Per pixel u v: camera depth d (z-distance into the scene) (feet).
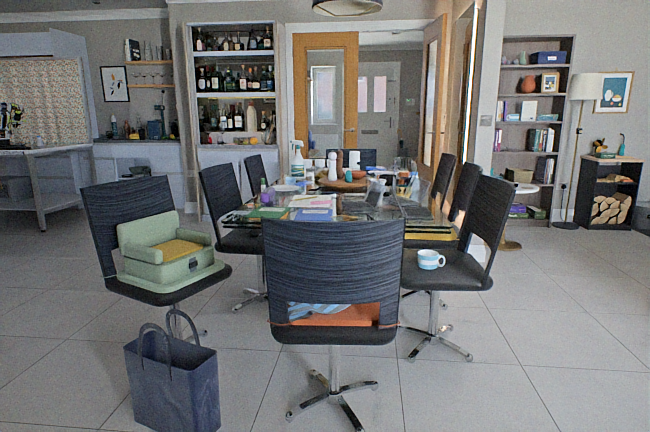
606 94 13.901
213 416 5.145
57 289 9.487
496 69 9.914
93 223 6.024
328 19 14.291
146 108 17.965
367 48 26.233
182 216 16.072
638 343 7.162
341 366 6.559
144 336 5.487
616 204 13.837
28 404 5.740
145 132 17.495
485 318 8.052
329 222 4.049
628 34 13.430
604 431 5.204
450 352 6.924
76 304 8.730
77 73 15.721
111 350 7.034
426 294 8.801
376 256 4.264
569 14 13.470
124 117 18.171
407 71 26.382
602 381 6.163
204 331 7.414
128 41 16.690
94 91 18.028
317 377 6.043
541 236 13.280
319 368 6.511
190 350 5.327
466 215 7.676
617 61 13.655
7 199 15.082
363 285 4.399
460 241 7.382
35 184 13.646
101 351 7.006
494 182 6.680
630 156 13.663
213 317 8.147
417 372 6.398
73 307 8.596
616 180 13.849
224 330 7.659
